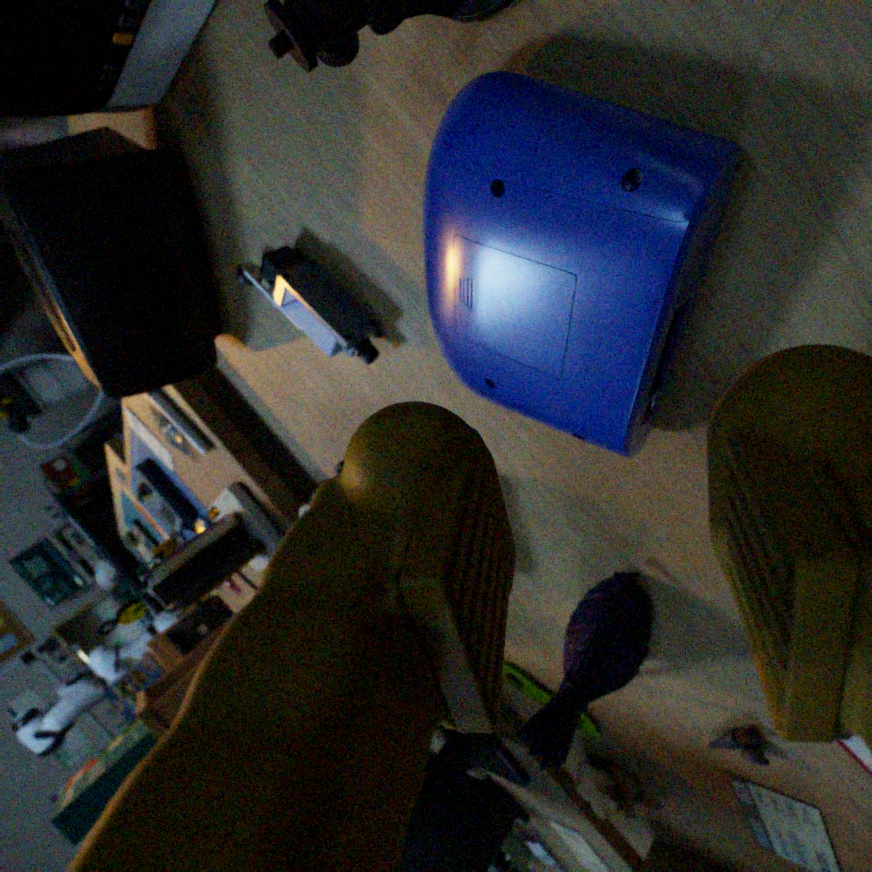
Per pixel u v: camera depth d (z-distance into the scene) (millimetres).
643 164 161
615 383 202
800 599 55
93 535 2900
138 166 337
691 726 370
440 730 701
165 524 996
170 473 756
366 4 171
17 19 230
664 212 159
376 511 83
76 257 348
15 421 2850
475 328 235
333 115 267
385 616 66
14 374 2806
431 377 335
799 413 69
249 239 375
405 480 83
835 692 61
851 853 337
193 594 530
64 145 332
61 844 2896
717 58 161
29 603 3205
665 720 386
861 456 66
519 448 320
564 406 228
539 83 181
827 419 67
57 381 2898
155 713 684
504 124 183
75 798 632
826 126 154
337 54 187
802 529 57
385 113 247
